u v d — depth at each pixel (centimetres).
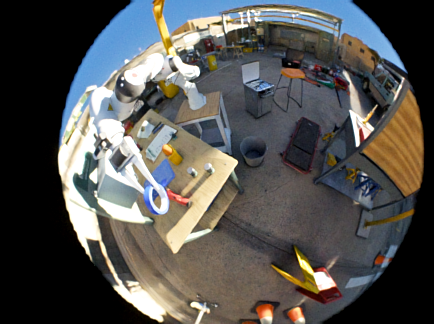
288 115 180.7
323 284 30.8
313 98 206.5
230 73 307.5
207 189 50.6
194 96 84.4
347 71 423.7
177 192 50.7
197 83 299.3
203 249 92.1
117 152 15.1
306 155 127.1
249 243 94.3
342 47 341.3
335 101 201.6
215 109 90.3
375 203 73.7
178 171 57.0
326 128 159.4
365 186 87.9
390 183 30.3
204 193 49.7
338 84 237.6
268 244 91.3
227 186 106.3
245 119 183.8
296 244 85.8
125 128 176.5
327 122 166.4
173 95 274.6
